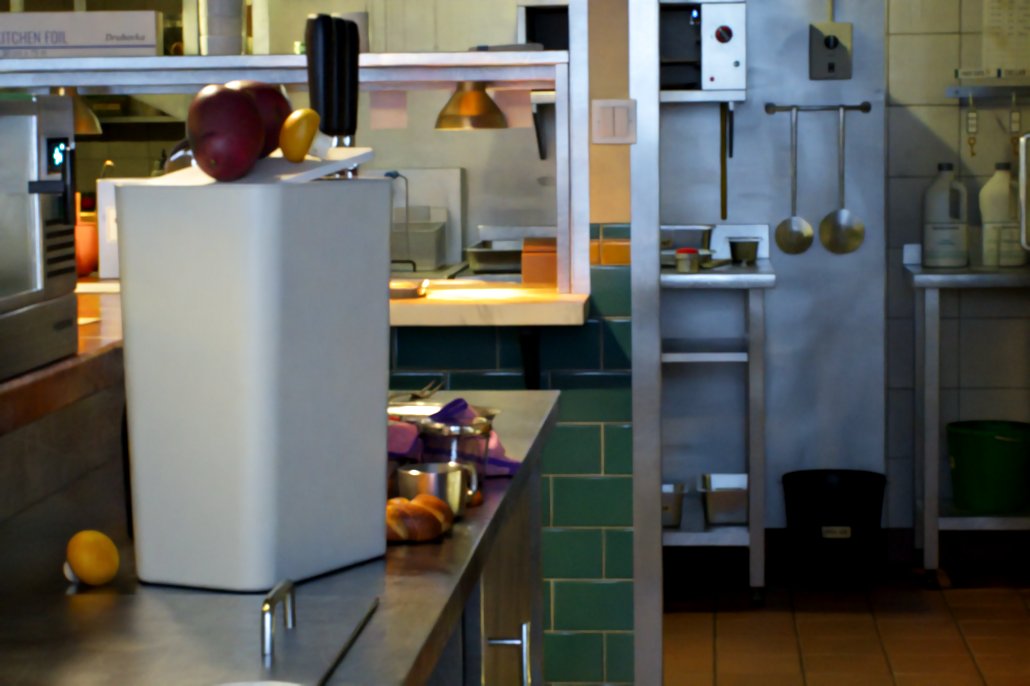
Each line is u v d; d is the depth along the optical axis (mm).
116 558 2186
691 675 5832
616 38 4747
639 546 4828
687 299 7221
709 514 6725
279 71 4925
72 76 4958
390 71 4908
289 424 2146
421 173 7126
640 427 4808
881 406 7205
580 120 4765
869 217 7160
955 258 6983
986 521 6820
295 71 4923
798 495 6851
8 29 4899
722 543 6620
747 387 7158
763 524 6606
